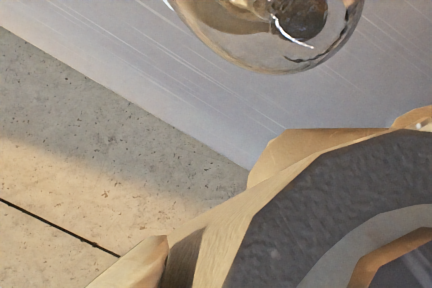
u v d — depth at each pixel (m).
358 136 0.108
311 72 0.368
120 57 0.344
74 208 1.467
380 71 0.377
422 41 0.375
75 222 1.480
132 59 0.346
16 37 1.311
